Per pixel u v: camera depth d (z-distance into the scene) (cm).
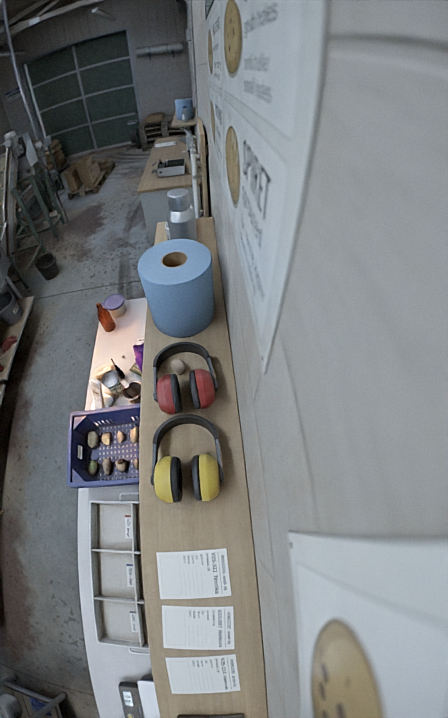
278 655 25.5
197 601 45.8
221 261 82.5
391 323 7.7
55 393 222.2
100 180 422.6
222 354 74.2
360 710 5.2
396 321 7.5
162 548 51.5
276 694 24.5
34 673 102.1
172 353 73.7
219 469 55.3
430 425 6.2
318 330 14.1
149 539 52.5
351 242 9.4
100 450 107.6
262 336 28.5
